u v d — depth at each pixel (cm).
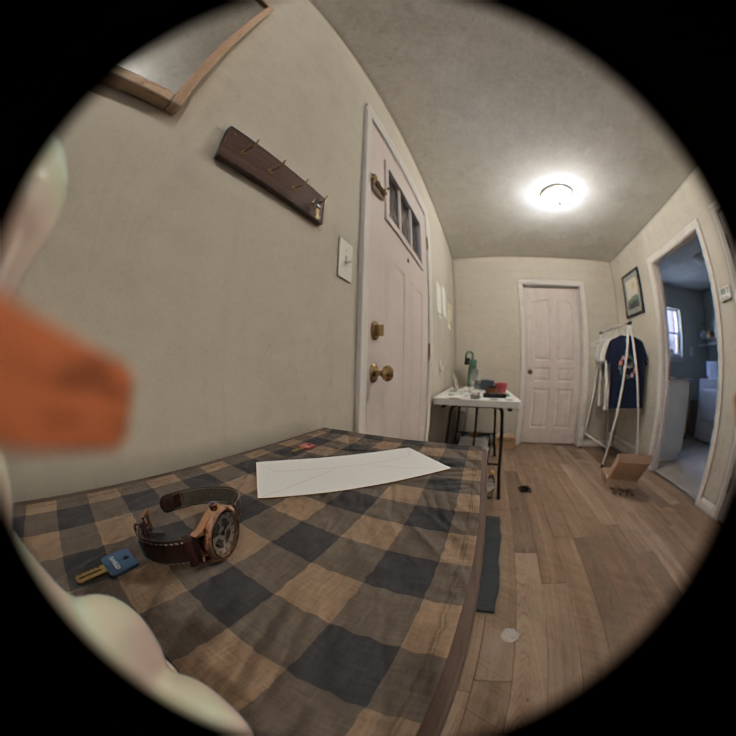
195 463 29.5
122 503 14.5
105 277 17.4
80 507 10.9
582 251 215.2
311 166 48.3
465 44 42.2
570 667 21.2
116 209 16.3
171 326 26.5
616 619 28.8
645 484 110.4
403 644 7.4
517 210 179.9
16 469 6.8
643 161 58.0
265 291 41.4
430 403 166.5
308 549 15.4
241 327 37.3
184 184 23.7
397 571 13.3
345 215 64.0
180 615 6.7
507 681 26.9
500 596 67.4
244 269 36.7
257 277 39.4
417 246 146.0
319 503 22.6
